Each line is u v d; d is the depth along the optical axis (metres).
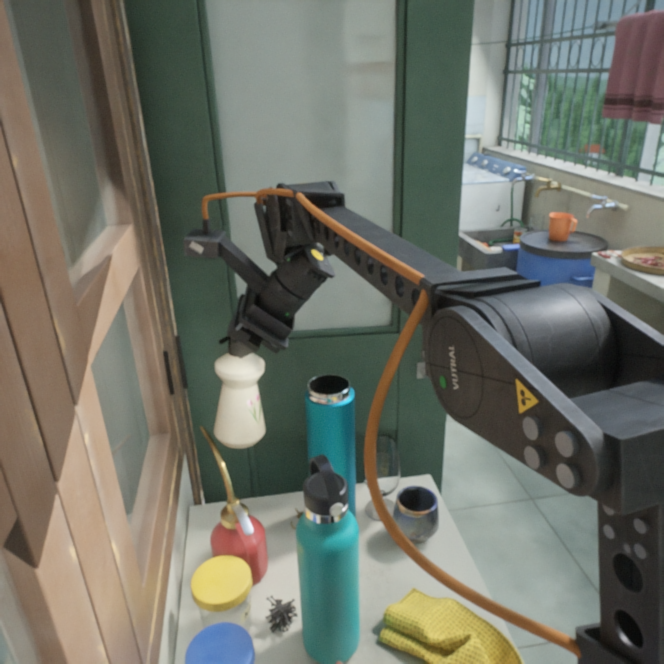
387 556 0.841
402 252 0.423
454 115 0.823
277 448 1.062
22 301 0.326
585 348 0.275
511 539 1.951
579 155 3.240
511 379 0.245
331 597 0.634
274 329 0.700
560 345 0.271
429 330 0.311
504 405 0.253
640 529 0.221
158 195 0.841
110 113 0.616
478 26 3.907
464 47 0.786
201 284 0.904
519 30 3.793
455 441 2.476
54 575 0.334
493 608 0.272
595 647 0.253
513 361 0.244
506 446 0.257
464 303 0.291
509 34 3.940
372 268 0.485
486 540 1.951
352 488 0.871
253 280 0.703
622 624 0.257
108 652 0.423
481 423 0.275
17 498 0.295
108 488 0.463
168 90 0.782
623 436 0.203
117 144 0.631
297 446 1.063
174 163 0.823
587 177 3.001
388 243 0.447
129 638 0.483
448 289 0.318
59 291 0.390
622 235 2.768
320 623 0.654
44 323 0.357
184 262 0.887
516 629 1.638
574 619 1.662
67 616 0.348
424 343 0.332
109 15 0.648
